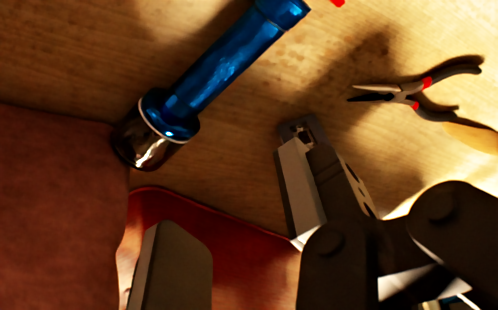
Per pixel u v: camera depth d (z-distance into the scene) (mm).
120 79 271
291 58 276
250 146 335
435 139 366
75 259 203
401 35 272
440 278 52
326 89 300
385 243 60
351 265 55
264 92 295
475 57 295
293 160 92
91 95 278
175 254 106
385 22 262
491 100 337
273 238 442
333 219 73
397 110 327
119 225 236
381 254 58
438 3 254
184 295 95
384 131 345
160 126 250
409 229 53
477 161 412
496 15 265
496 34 279
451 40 279
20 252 192
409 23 265
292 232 72
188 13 243
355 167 377
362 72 292
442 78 294
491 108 346
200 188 369
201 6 240
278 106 307
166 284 93
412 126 346
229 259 363
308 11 222
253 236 417
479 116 352
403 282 54
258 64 277
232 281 344
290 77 288
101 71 265
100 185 244
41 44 243
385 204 441
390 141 356
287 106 308
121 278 307
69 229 213
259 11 224
